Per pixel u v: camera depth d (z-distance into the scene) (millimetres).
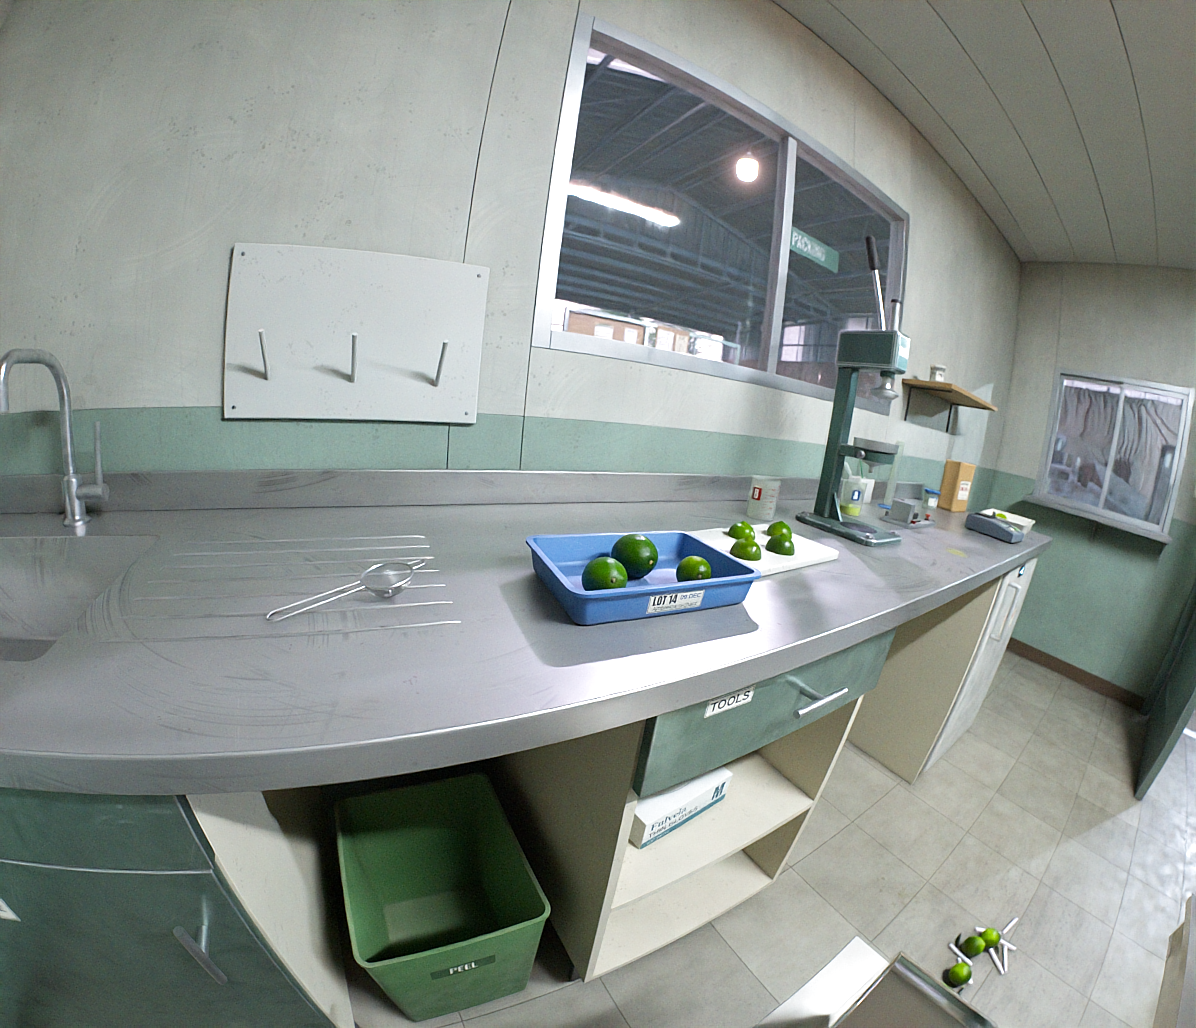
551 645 431
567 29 697
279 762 244
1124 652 1615
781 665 477
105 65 322
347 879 553
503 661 394
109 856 201
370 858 747
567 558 628
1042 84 762
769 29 897
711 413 1135
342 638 385
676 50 813
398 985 467
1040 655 2071
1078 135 881
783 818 753
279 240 609
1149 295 1398
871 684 701
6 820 146
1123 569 1665
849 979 361
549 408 931
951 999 195
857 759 1426
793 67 968
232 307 595
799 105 1013
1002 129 1072
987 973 577
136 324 523
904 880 910
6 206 313
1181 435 1356
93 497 490
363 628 404
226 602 397
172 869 233
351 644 378
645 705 387
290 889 440
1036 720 1558
